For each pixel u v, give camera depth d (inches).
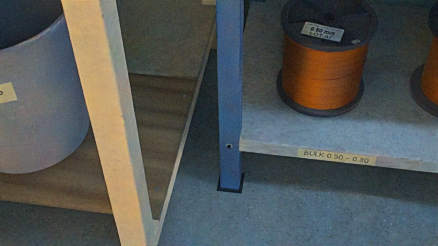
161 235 42.12
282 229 42.35
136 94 44.83
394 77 44.91
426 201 43.86
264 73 45.39
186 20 50.98
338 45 37.70
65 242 41.81
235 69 36.20
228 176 43.68
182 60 47.43
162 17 51.31
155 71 46.58
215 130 48.94
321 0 41.34
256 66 45.95
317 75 39.91
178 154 41.67
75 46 23.96
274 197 44.26
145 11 51.93
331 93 40.95
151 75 46.27
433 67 41.11
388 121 41.82
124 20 51.09
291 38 38.80
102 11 22.55
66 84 36.92
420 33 48.46
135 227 32.83
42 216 43.33
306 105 42.20
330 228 42.36
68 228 42.60
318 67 39.41
